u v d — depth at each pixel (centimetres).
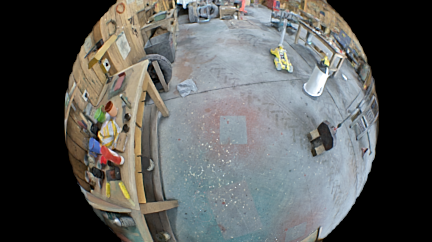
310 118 165.3
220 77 204.4
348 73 245.6
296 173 129.4
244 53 239.5
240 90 190.3
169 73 169.5
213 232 99.8
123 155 58.3
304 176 126.1
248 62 224.1
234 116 169.3
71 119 37.2
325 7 217.1
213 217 110.0
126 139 62.8
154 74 189.8
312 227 83.4
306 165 132.7
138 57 188.0
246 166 138.3
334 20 236.3
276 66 212.8
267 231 96.1
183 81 194.6
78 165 36.0
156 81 186.2
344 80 220.7
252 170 135.8
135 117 74.3
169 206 93.0
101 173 46.7
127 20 116.9
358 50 177.7
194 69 216.6
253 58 231.0
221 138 155.3
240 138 154.8
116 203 42.3
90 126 57.1
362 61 183.9
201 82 200.0
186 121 167.2
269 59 231.2
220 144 151.8
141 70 94.3
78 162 37.6
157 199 99.5
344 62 283.2
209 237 95.9
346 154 129.5
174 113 173.5
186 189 126.0
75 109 44.4
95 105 79.2
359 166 109.0
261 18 387.0
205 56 235.7
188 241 91.0
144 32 186.1
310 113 169.5
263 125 162.2
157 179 110.2
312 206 102.9
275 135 155.0
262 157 142.5
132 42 156.1
